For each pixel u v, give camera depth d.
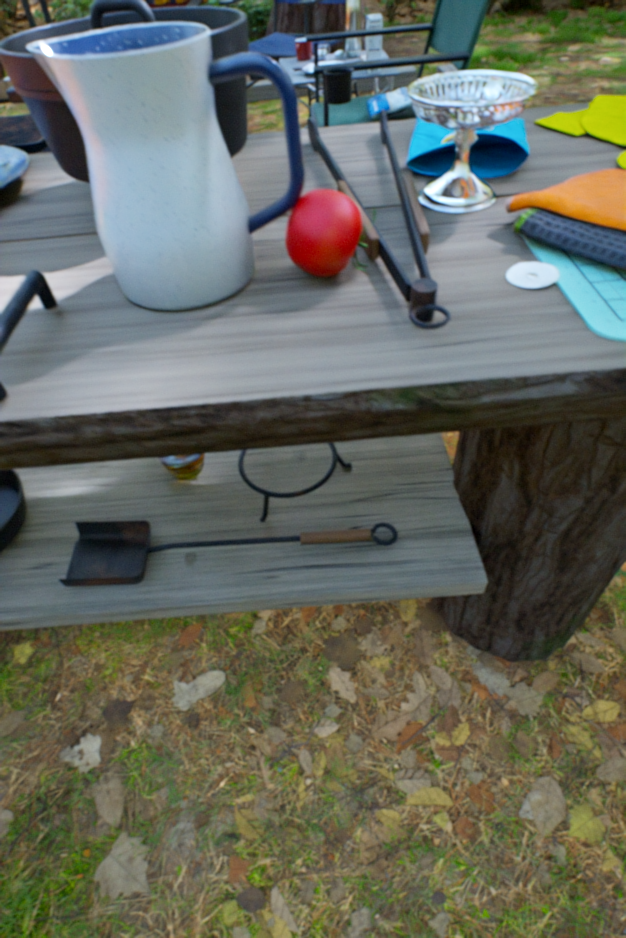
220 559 0.773
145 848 0.810
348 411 0.327
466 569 0.734
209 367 0.345
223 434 0.343
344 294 0.395
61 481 0.902
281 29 4.019
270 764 0.877
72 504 0.865
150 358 0.356
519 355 0.331
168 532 0.813
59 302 0.417
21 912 0.770
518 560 0.754
